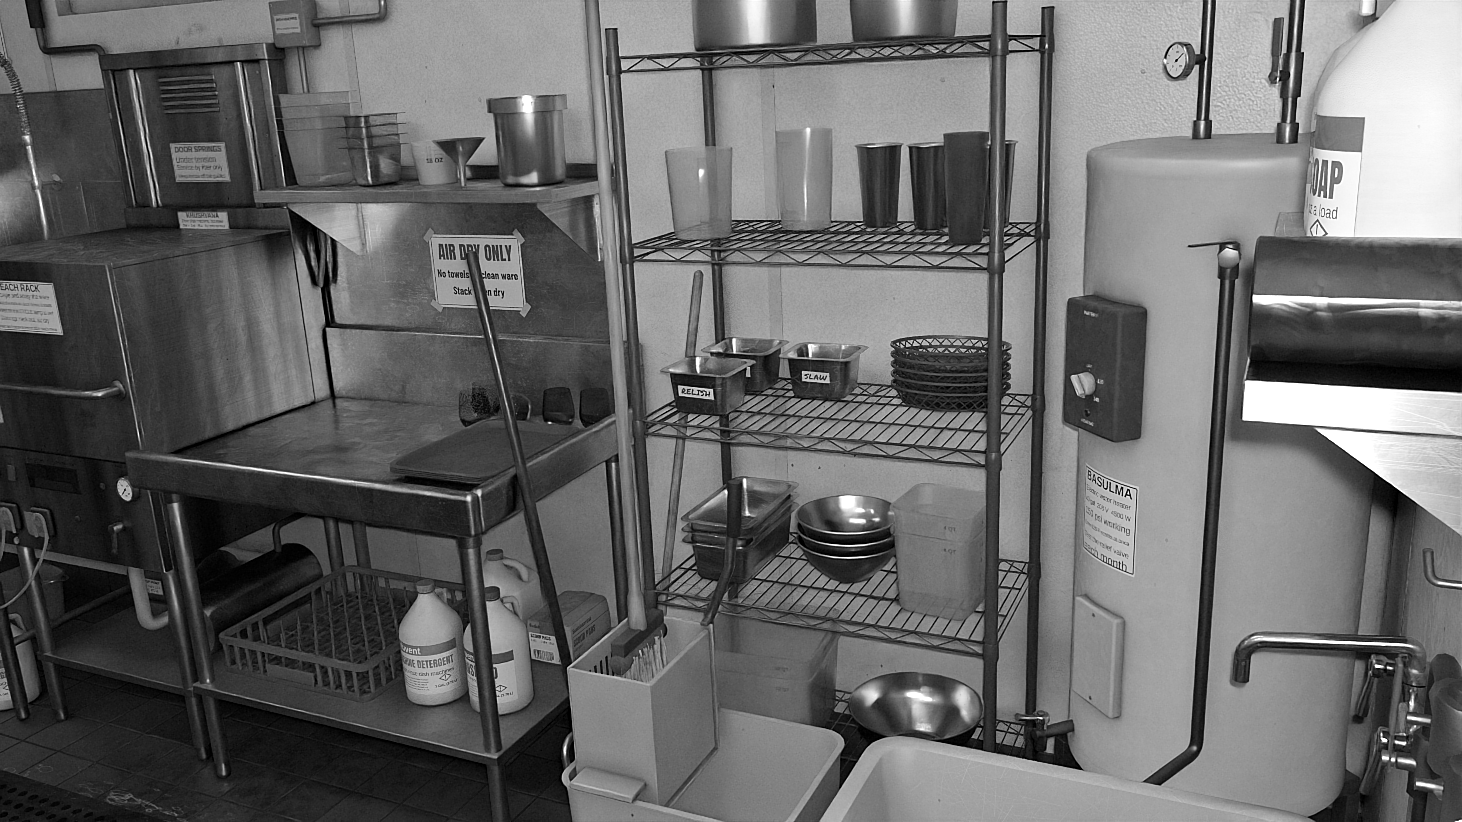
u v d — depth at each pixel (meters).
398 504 2.569
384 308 3.428
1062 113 2.497
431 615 2.909
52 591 4.139
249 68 3.304
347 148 3.015
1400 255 0.807
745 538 2.654
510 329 3.256
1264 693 2.075
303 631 3.386
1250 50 2.318
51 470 3.157
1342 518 2.017
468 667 2.877
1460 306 0.785
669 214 2.955
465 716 2.888
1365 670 2.533
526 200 2.765
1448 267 0.791
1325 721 2.127
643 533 2.676
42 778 3.234
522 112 2.776
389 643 3.267
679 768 2.434
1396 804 1.997
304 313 3.437
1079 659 2.274
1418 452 0.857
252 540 3.937
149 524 3.044
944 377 2.527
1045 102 2.470
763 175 2.821
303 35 3.223
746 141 2.817
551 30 2.960
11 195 3.994
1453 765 0.903
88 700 3.643
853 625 3.041
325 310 3.527
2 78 3.863
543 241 3.134
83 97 3.722
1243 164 1.845
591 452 2.897
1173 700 2.127
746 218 2.869
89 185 3.819
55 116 3.799
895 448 2.862
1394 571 2.350
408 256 3.340
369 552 3.718
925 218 2.498
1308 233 0.991
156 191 3.586
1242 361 1.926
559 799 3.021
